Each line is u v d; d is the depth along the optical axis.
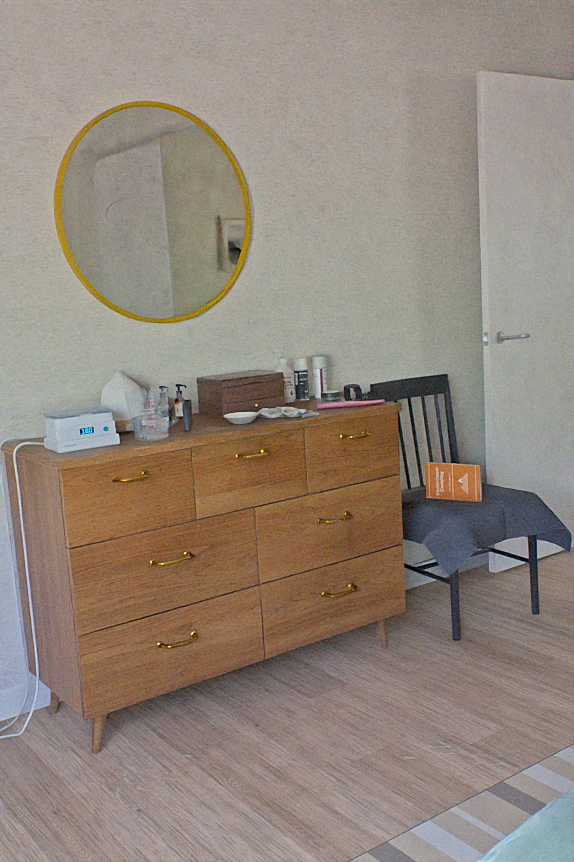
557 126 3.849
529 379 3.906
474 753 2.478
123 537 2.520
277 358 3.322
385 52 3.468
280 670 3.084
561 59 4.037
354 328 3.515
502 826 2.137
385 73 3.478
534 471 3.985
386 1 3.447
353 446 2.962
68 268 2.838
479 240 3.855
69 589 2.469
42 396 2.830
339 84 3.360
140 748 2.618
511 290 3.787
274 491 2.799
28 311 2.779
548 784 2.297
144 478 2.493
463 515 3.171
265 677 3.037
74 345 2.874
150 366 3.033
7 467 2.750
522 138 3.735
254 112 3.165
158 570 2.593
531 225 3.818
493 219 3.685
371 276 3.537
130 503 2.522
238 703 2.861
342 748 2.548
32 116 2.727
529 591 3.684
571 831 0.982
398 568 3.131
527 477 3.962
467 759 2.450
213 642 2.725
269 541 2.807
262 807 2.286
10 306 2.746
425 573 3.353
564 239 3.947
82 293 2.872
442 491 3.378
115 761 2.554
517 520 3.285
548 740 2.521
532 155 3.779
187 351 3.107
